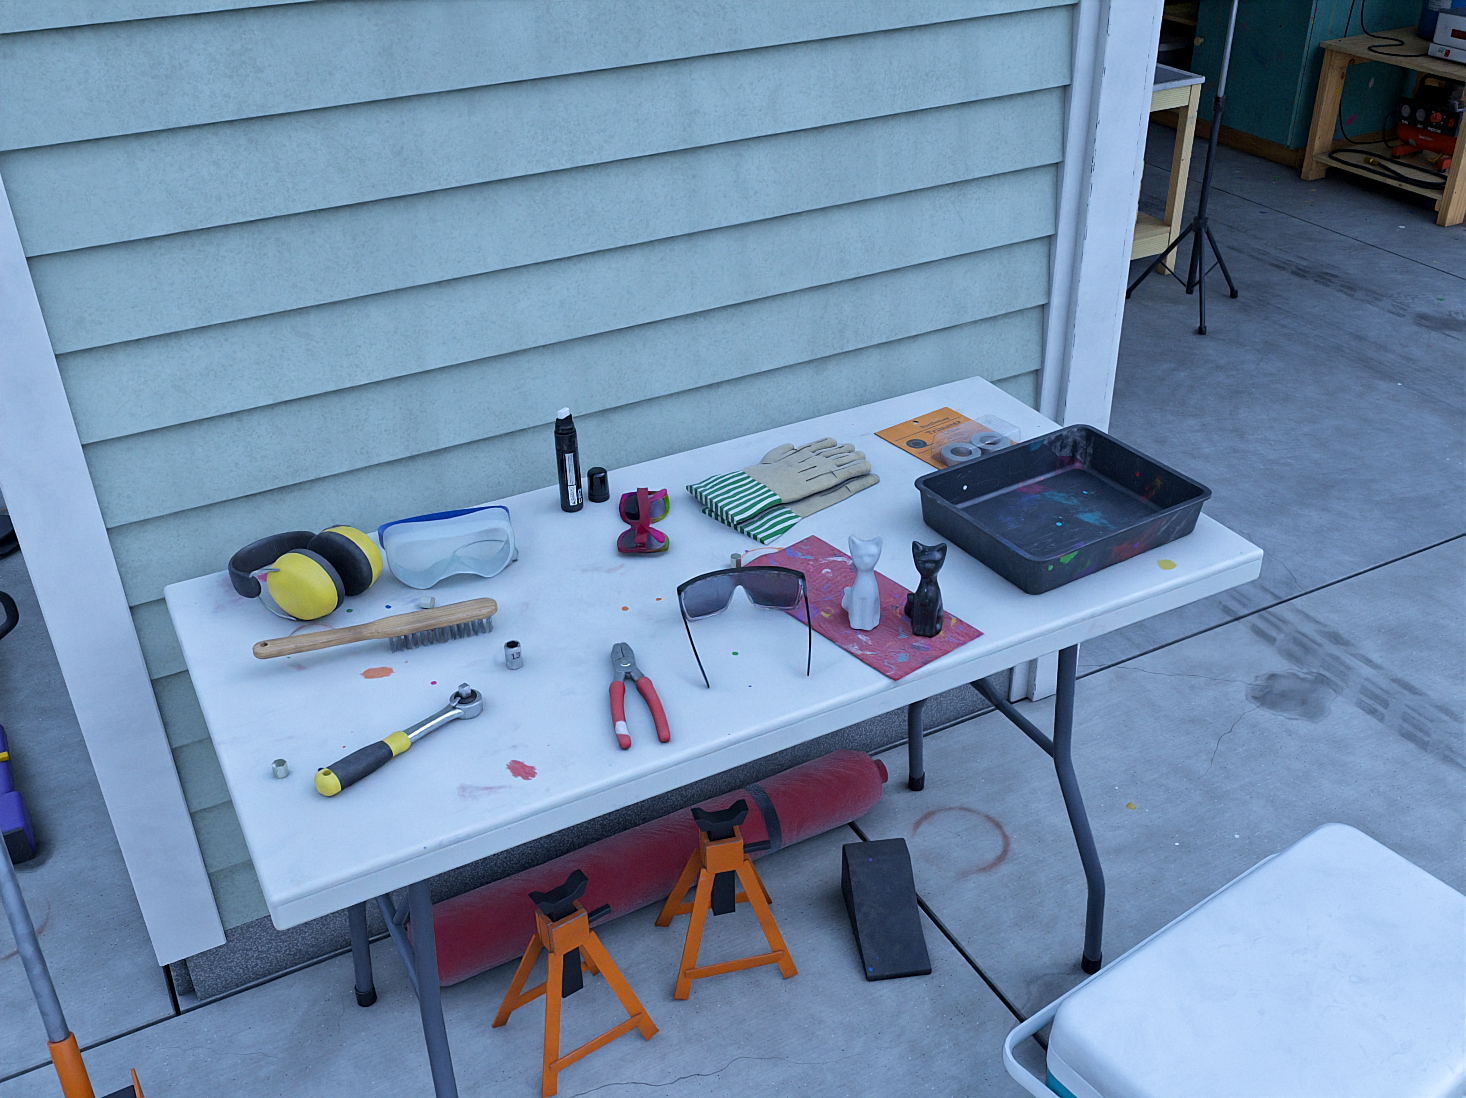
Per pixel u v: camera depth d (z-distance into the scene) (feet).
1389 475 11.269
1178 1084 5.016
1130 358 13.255
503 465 6.429
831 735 8.276
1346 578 10.055
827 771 7.789
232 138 5.262
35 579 5.609
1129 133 7.122
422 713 4.971
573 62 5.708
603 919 7.251
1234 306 14.275
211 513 5.892
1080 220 7.297
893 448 6.598
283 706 5.019
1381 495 11.002
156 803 6.328
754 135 6.238
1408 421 12.058
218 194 5.308
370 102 5.442
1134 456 6.111
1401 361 13.087
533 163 5.823
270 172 5.365
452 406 6.170
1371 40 16.876
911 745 8.026
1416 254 15.418
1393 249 15.562
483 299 6.018
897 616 5.413
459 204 5.784
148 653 6.023
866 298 6.969
